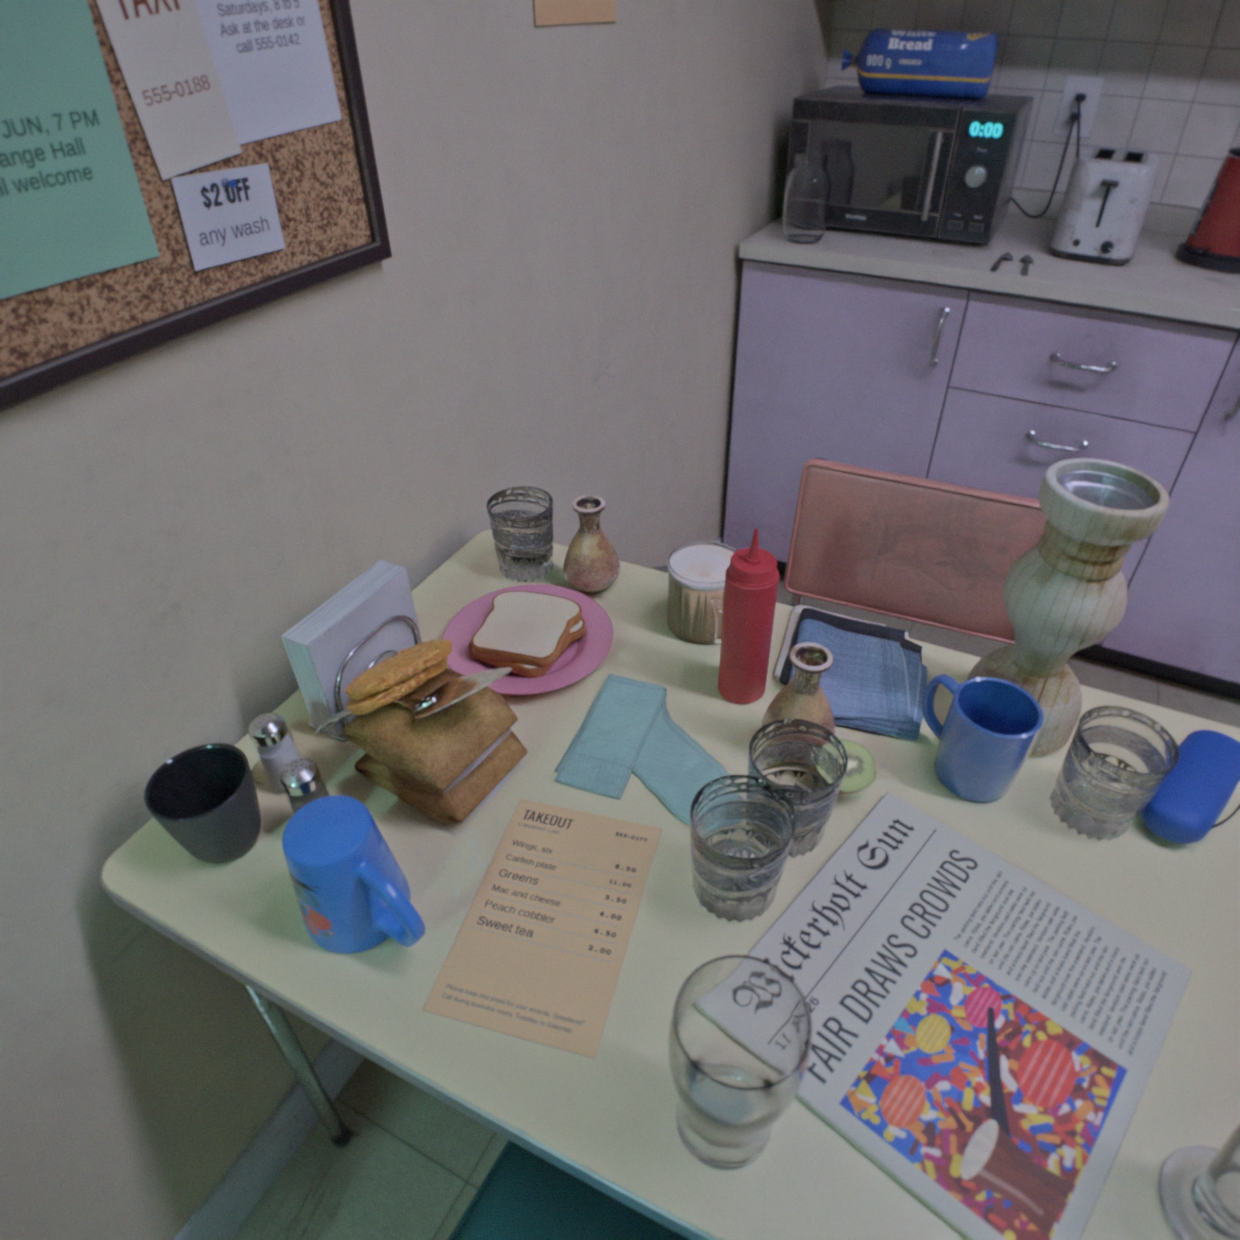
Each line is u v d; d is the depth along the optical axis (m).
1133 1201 0.500
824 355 1.836
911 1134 0.533
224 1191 1.050
